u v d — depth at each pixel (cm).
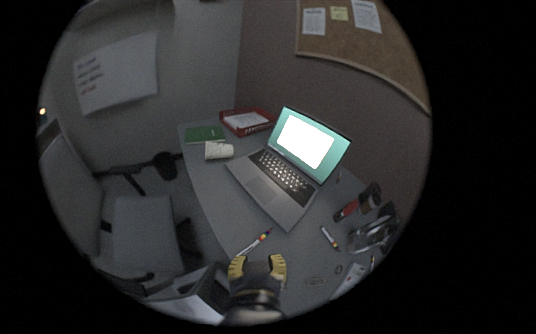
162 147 112.2
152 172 105.9
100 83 43.0
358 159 33.1
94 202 15.8
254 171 38.8
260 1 51.1
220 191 32.4
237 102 127.8
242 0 63.3
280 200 28.4
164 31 56.3
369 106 25.1
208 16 65.0
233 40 91.1
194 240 55.4
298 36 44.3
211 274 17.2
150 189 86.7
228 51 96.1
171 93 91.1
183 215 73.3
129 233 21.6
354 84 29.6
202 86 103.9
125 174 35.7
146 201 41.8
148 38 51.8
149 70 68.2
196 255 41.9
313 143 34.5
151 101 83.6
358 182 29.7
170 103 95.3
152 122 93.3
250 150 51.4
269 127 70.0
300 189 31.4
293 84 62.9
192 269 31.9
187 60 82.6
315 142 33.9
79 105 31.7
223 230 21.4
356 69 25.7
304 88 56.9
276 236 19.5
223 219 24.3
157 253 19.7
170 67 78.1
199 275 24.3
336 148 27.5
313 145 34.5
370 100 23.9
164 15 46.2
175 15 51.2
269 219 24.4
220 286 16.9
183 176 110.9
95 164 61.6
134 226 26.3
